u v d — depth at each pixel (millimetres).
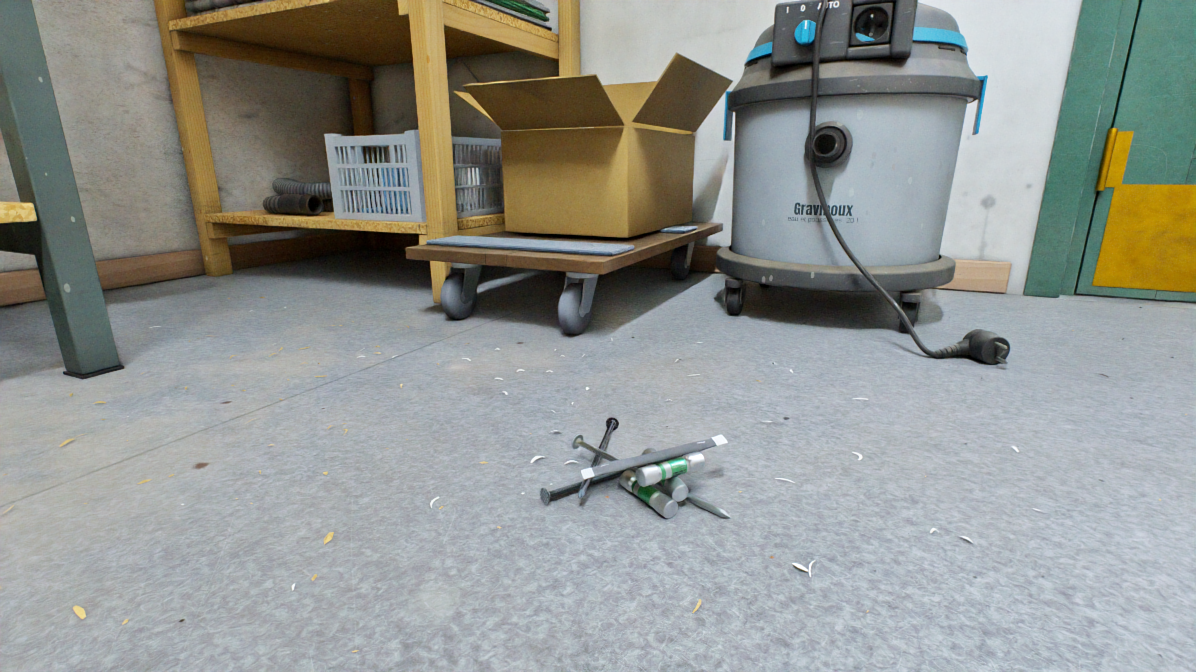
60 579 352
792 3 773
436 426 557
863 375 685
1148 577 348
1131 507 419
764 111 849
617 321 931
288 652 297
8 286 1055
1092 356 748
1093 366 711
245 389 653
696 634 307
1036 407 592
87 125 1139
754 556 369
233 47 1291
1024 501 427
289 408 601
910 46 729
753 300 1071
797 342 815
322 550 377
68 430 553
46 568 361
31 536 393
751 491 442
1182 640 302
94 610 327
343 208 1142
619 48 1323
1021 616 318
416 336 855
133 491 447
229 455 503
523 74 1443
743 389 644
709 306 1028
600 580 348
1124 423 554
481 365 728
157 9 1194
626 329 885
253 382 674
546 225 1016
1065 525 398
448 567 360
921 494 437
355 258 1601
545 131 972
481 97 922
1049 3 985
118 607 329
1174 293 1010
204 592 340
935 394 627
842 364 724
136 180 1223
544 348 795
